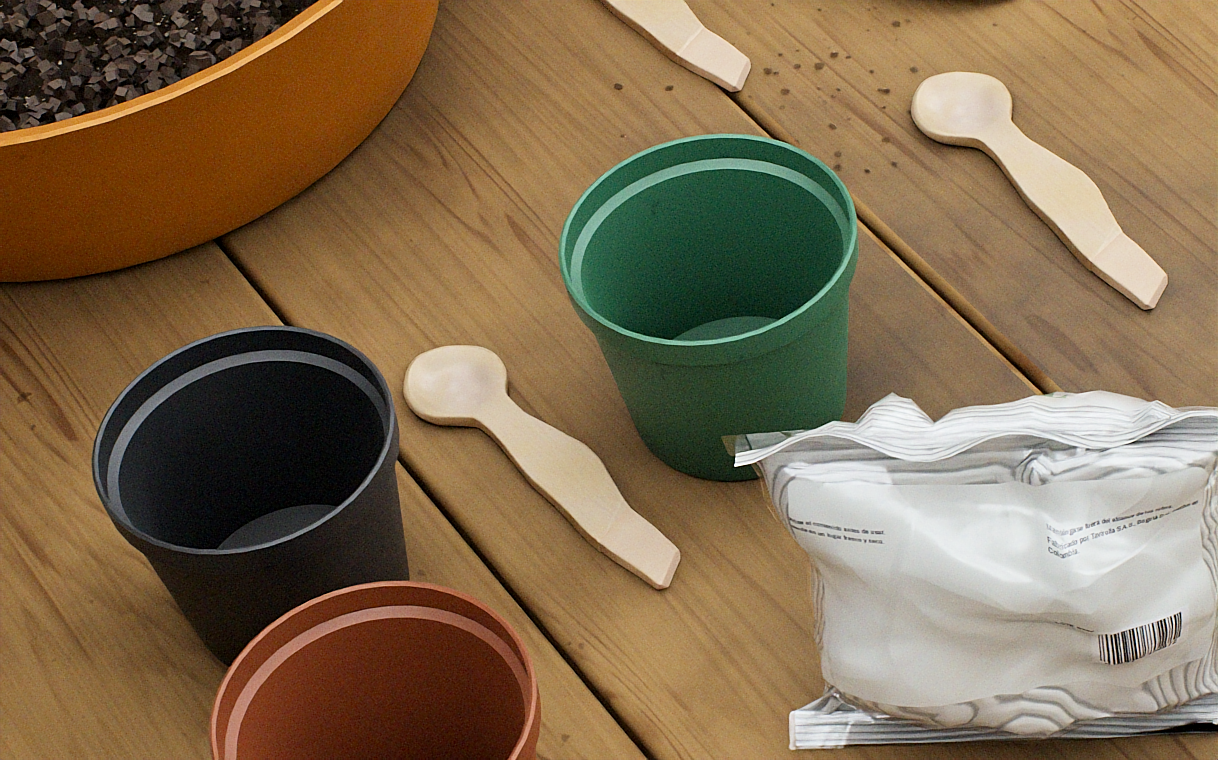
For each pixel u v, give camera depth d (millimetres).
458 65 1291
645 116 1257
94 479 1060
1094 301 1164
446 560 1128
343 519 1041
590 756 1066
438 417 1163
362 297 1216
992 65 1249
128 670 1117
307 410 1112
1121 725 1040
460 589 1119
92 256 1222
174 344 1214
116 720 1104
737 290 1164
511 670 1002
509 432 1153
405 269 1222
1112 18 1256
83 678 1118
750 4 1291
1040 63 1246
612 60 1280
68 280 1244
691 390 1087
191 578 1055
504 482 1147
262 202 1234
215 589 1056
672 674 1083
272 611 1065
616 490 1130
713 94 1260
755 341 1063
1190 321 1151
